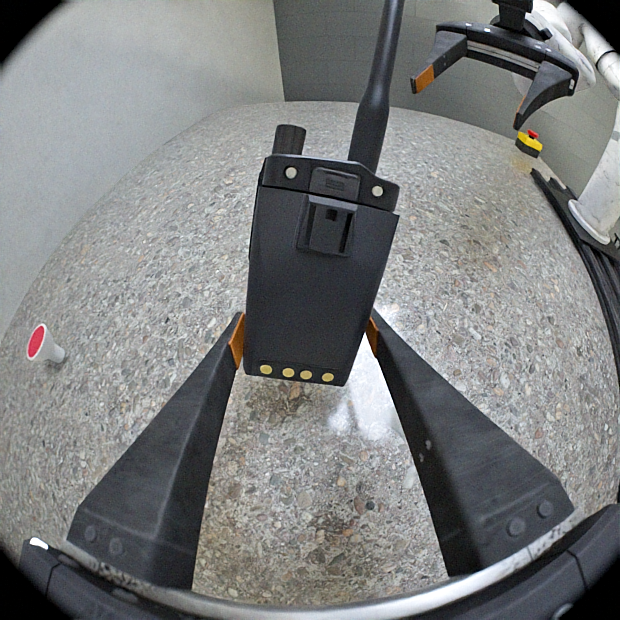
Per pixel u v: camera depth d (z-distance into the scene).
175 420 0.065
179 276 0.268
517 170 0.410
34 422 0.163
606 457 0.105
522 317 0.213
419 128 0.512
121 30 0.271
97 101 0.380
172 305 0.246
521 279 0.239
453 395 0.066
